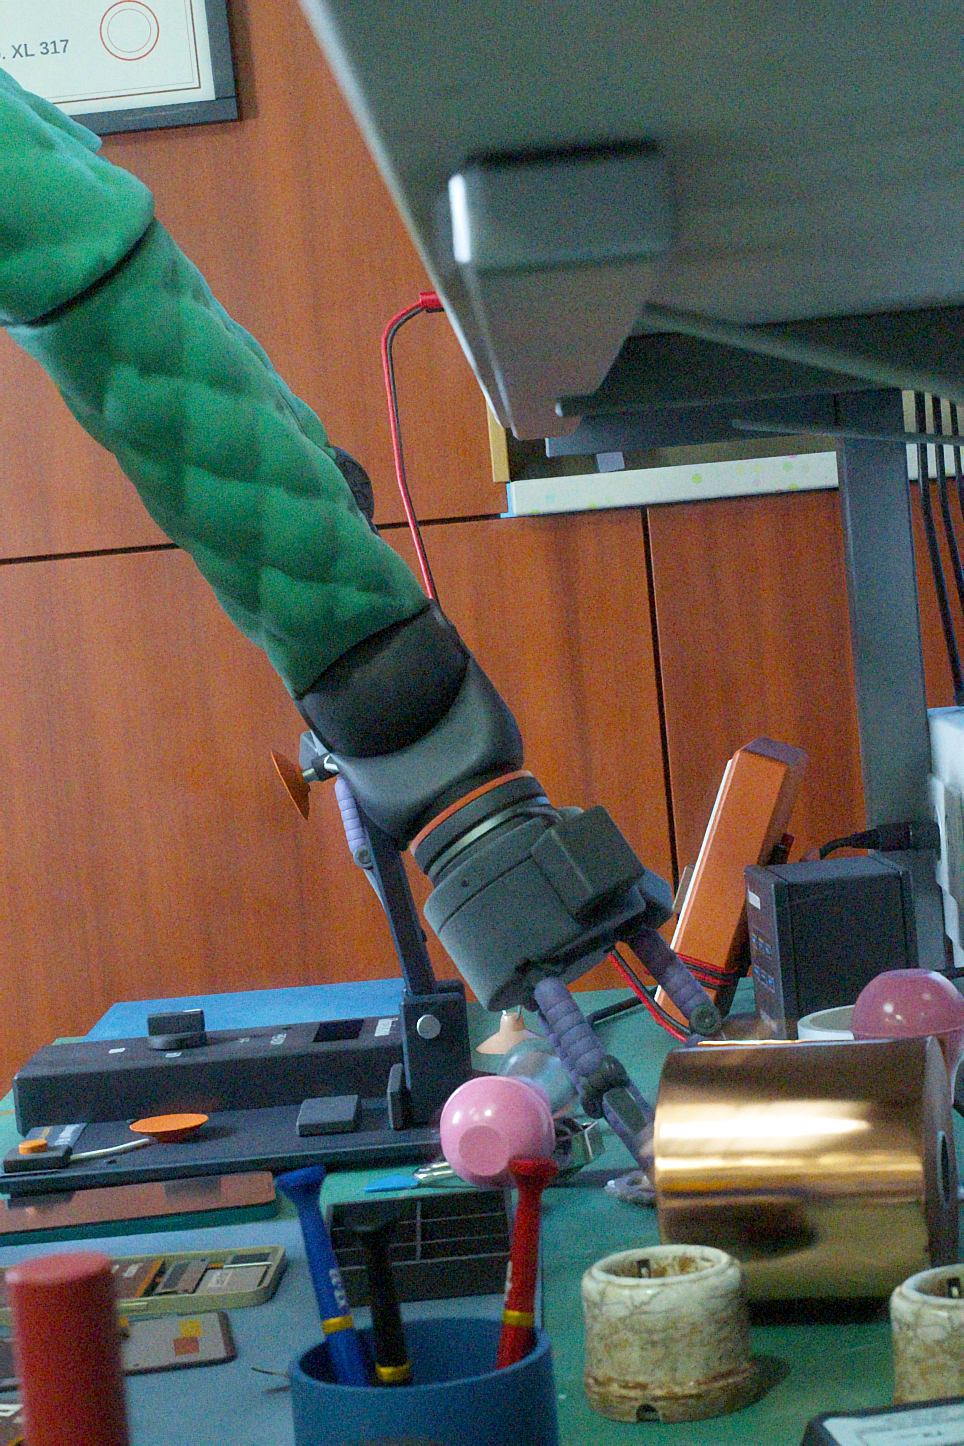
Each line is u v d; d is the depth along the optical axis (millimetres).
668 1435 1017
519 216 454
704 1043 1215
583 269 459
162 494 1259
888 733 1889
